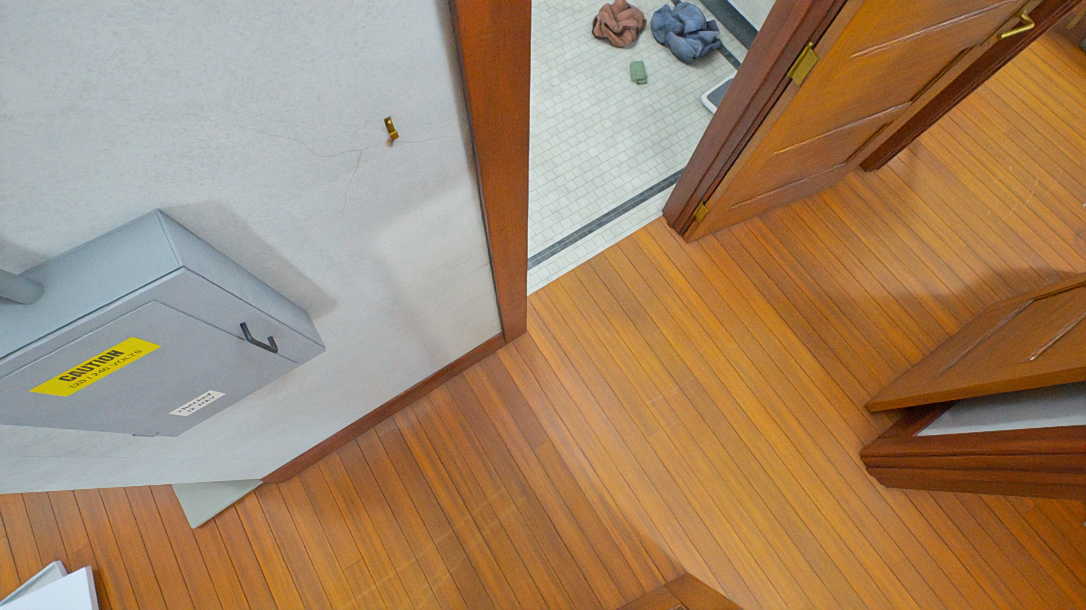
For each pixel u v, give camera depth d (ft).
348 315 3.558
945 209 7.838
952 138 8.291
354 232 2.748
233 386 2.776
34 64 1.303
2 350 1.698
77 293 1.771
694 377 6.872
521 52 2.208
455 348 5.885
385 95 2.059
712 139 5.778
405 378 5.743
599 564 6.085
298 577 5.971
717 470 6.476
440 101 2.272
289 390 4.092
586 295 7.235
